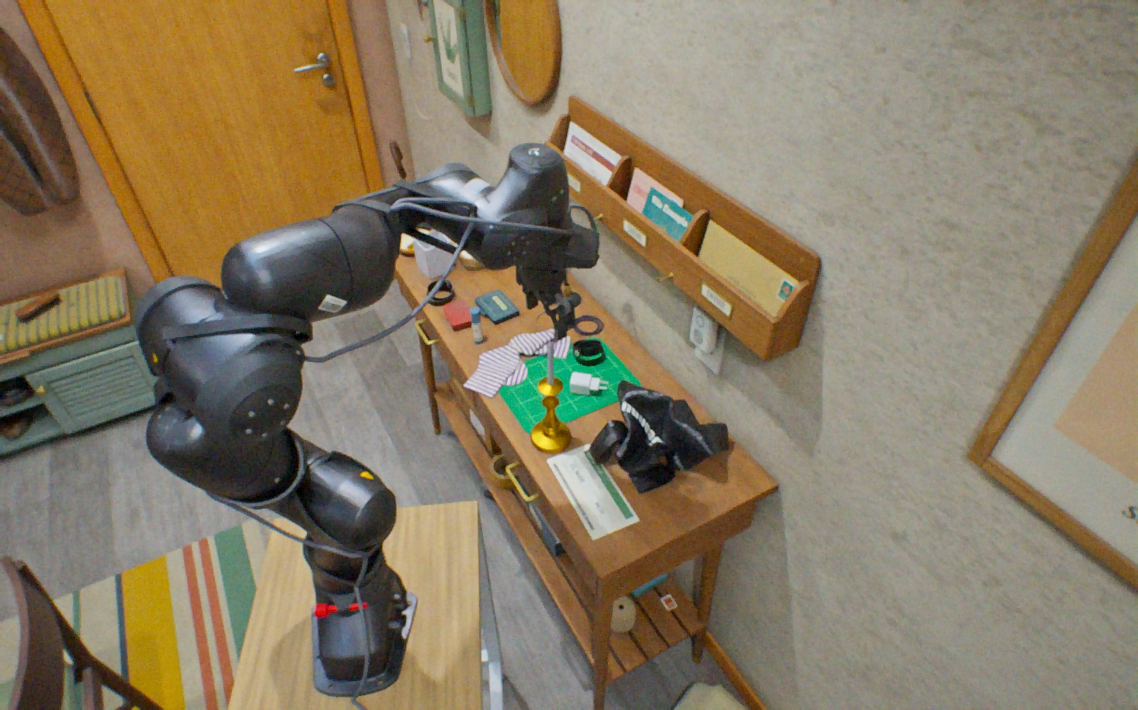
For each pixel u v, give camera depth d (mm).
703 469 1387
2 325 2388
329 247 722
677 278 1298
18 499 2403
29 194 2274
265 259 684
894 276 950
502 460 2129
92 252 2612
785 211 1095
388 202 876
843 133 946
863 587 1236
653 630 1738
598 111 1488
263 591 1251
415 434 2563
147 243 2674
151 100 2420
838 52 910
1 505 2386
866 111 902
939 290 894
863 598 1246
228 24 2399
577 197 1554
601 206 1468
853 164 948
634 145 1396
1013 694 1010
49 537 2280
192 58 2406
